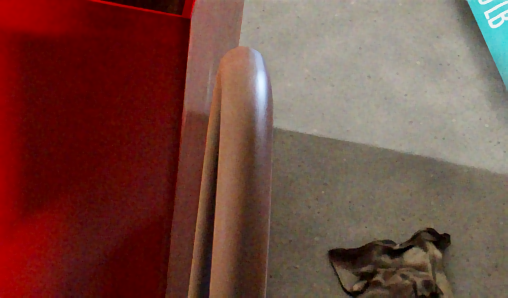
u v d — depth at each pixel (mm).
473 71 2034
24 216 1216
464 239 1843
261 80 200
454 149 1936
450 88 2005
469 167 1921
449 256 1821
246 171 188
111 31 1033
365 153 1901
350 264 1779
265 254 185
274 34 2005
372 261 1773
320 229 1809
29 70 1072
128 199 1187
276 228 1796
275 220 1804
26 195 1193
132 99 1089
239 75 200
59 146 1140
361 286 1753
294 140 1891
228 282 181
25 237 1240
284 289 1742
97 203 1195
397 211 1850
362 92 1968
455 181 1901
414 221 1845
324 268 1772
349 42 2023
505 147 1956
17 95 1095
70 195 1189
